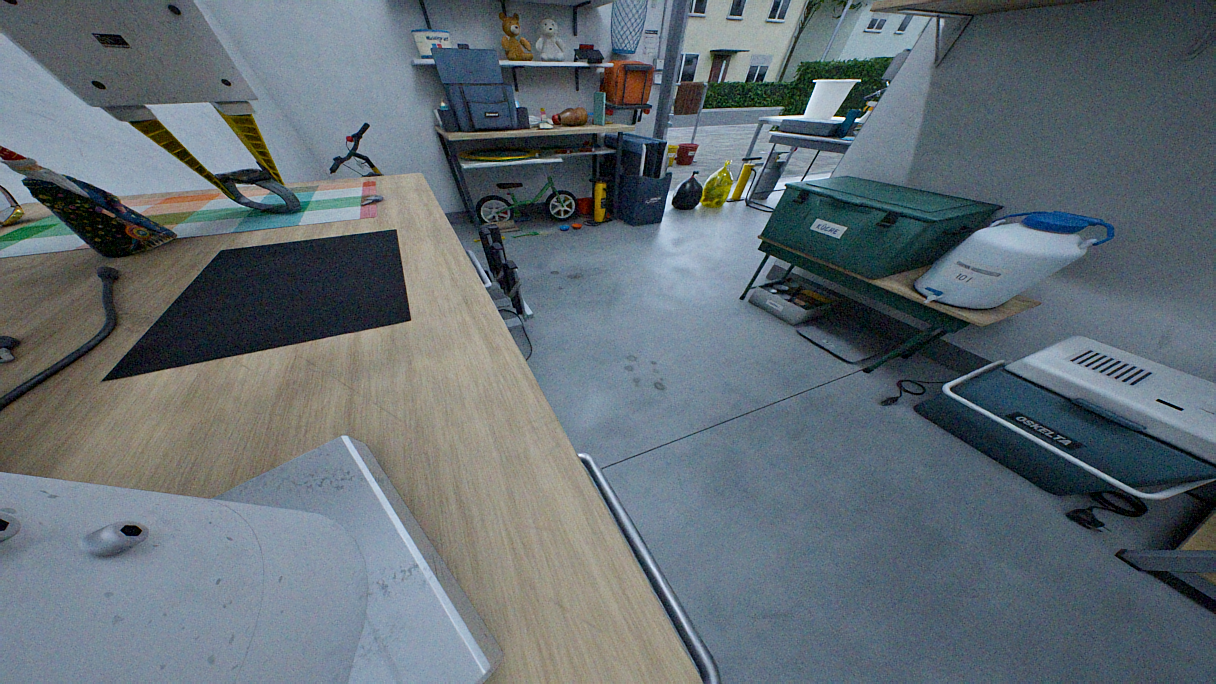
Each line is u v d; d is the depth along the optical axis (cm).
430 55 168.4
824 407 115.2
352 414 15.8
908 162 116.0
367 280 26.5
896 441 104.2
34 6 20.8
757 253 219.4
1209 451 66.1
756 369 130.5
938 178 111.0
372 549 9.9
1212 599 72.3
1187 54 69.5
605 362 133.9
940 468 96.9
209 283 26.1
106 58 24.0
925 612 70.5
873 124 120.2
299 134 187.6
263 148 35.5
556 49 188.1
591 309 165.3
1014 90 90.6
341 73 174.2
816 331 147.0
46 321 22.1
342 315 22.5
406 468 13.6
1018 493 91.0
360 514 10.7
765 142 630.6
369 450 14.1
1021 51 87.2
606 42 205.3
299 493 11.3
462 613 9.0
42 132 51.7
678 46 214.9
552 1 175.4
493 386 17.3
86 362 18.8
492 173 244.2
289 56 163.0
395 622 8.6
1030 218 80.2
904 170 117.9
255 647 5.8
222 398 16.6
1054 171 90.3
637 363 133.4
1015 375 87.5
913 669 63.7
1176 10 69.0
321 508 10.9
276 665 6.1
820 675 63.1
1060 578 75.4
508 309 165.4
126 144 66.5
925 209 94.5
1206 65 68.7
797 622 69.3
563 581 10.5
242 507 8.0
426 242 33.0
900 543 81.1
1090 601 72.0
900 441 104.2
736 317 159.5
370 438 14.8
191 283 26.1
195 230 35.5
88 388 17.2
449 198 247.4
